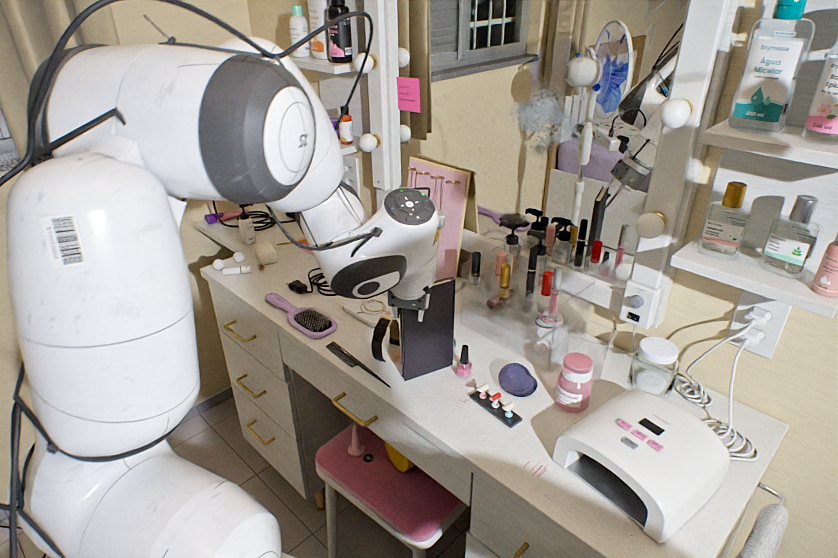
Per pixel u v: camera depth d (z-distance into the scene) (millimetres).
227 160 360
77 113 378
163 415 390
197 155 365
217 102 352
